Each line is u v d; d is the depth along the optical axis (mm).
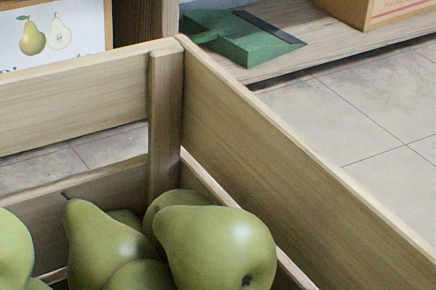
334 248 477
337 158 1753
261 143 518
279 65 1954
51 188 588
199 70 564
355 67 2090
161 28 1704
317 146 1786
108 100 571
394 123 1882
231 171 563
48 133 558
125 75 567
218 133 565
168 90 584
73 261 513
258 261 448
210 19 2120
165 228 486
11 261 443
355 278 467
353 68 2085
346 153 1770
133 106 586
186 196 550
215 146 574
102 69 554
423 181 1704
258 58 1936
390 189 1674
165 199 550
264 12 2188
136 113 591
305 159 479
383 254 438
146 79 579
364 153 1775
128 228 531
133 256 507
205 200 555
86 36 1677
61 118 557
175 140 615
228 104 541
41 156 1694
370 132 1845
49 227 604
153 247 530
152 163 615
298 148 482
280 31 2097
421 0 2199
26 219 588
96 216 548
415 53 2170
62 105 552
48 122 553
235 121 539
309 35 2093
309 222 493
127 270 493
